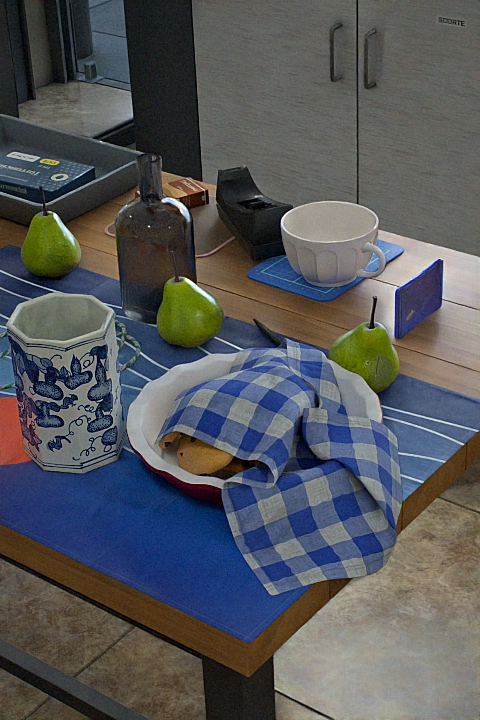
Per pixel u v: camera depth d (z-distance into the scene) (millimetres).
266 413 1386
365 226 1790
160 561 1321
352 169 3350
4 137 2225
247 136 3507
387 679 2429
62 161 2085
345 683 2425
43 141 2173
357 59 3211
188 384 1531
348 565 1309
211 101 3530
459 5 2987
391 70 3163
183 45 3507
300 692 2411
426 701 2380
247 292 1773
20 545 1378
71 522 1379
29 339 1378
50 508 1400
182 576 1301
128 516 1383
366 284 1777
